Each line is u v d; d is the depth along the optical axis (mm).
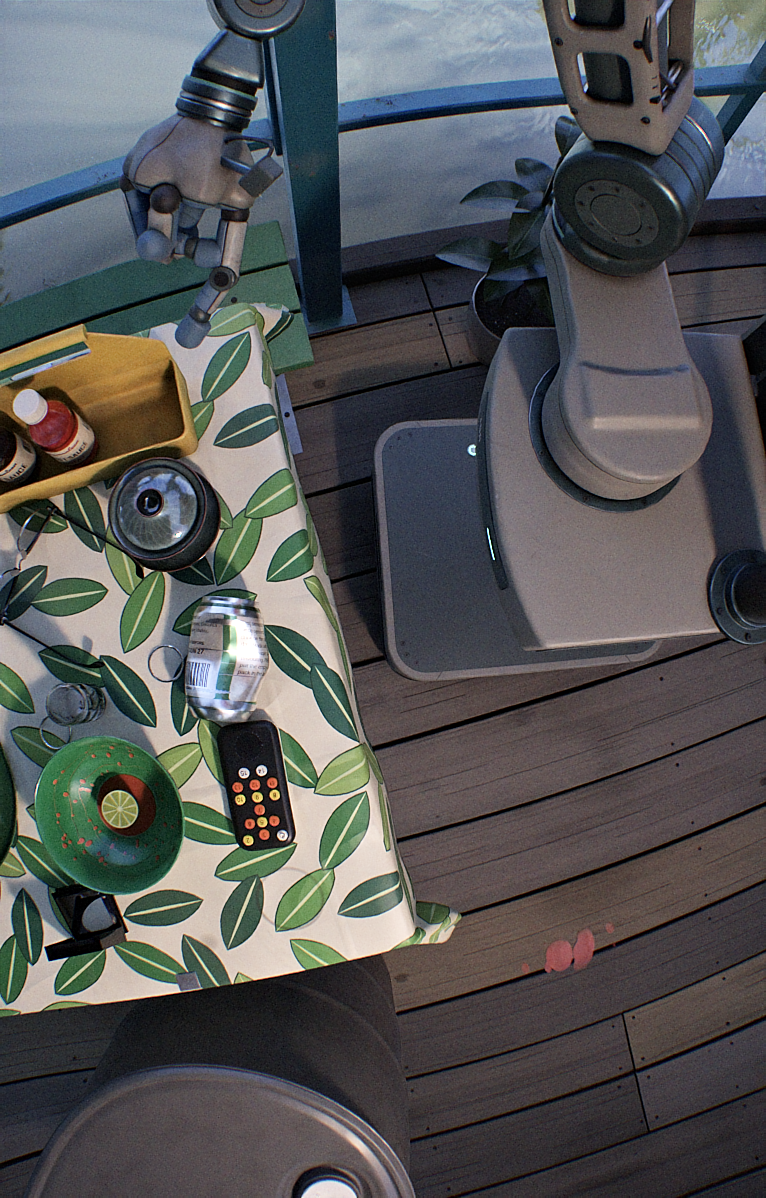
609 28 344
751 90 1081
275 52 727
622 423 541
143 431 716
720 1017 1386
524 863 1410
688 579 612
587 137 435
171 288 1053
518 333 630
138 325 1043
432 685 1444
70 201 984
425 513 1224
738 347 642
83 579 700
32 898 657
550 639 599
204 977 659
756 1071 1371
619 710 1455
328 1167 657
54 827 624
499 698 1447
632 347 550
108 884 611
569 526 611
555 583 605
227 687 646
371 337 1520
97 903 643
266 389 734
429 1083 1341
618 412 538
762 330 610
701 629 607
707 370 637
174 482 645
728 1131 1352
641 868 1420
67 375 637
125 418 716
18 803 669
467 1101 1338
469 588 1214
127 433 714
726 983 1396
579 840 1421
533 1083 1350
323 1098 660
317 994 914
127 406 718
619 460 542
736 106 1135
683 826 1434
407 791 1415
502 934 1391
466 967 1379
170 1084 652
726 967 1400
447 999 1377
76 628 694
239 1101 651
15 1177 1263
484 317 1373
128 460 674
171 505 639
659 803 1438
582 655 1210
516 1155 1326
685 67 395
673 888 1417
